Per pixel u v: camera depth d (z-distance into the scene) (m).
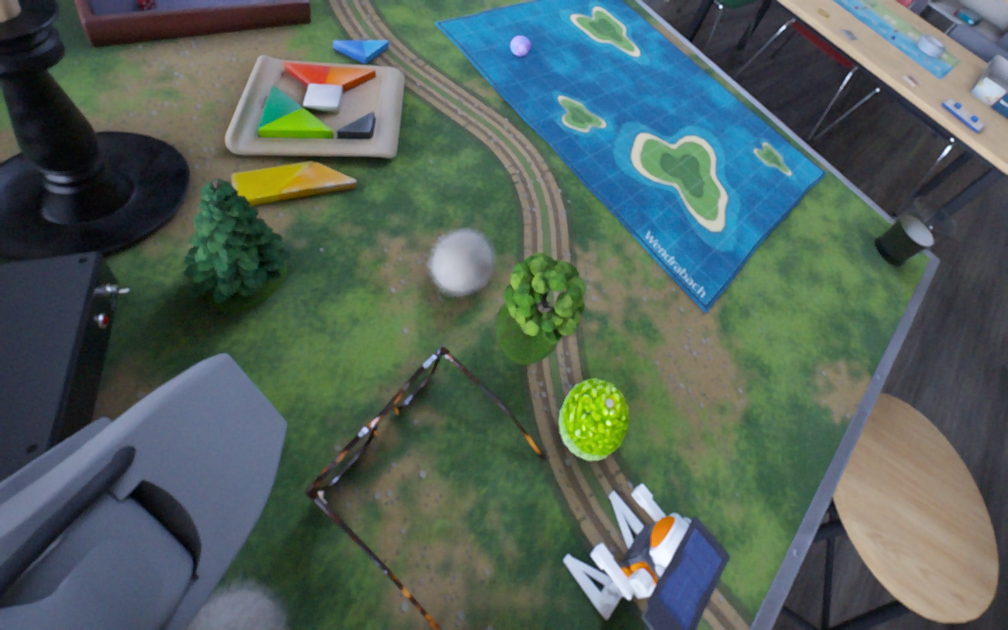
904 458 0.909
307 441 0.448
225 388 0.269
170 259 0.508
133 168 0.554
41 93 0.419
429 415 0.494
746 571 0.498
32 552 0.173
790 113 2.895
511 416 0.491
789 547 0.526
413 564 0.418
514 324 0.582
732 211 0.845
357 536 0.391
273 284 0.522
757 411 0.618
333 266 0.559
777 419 0.620
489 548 0.441
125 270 0.488
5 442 0.335
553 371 0.565
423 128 0.737
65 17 0.655
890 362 0.743
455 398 0.512
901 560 0.785
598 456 0.492
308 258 0.555
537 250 0.664
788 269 0.802
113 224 0.510
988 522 0.881
